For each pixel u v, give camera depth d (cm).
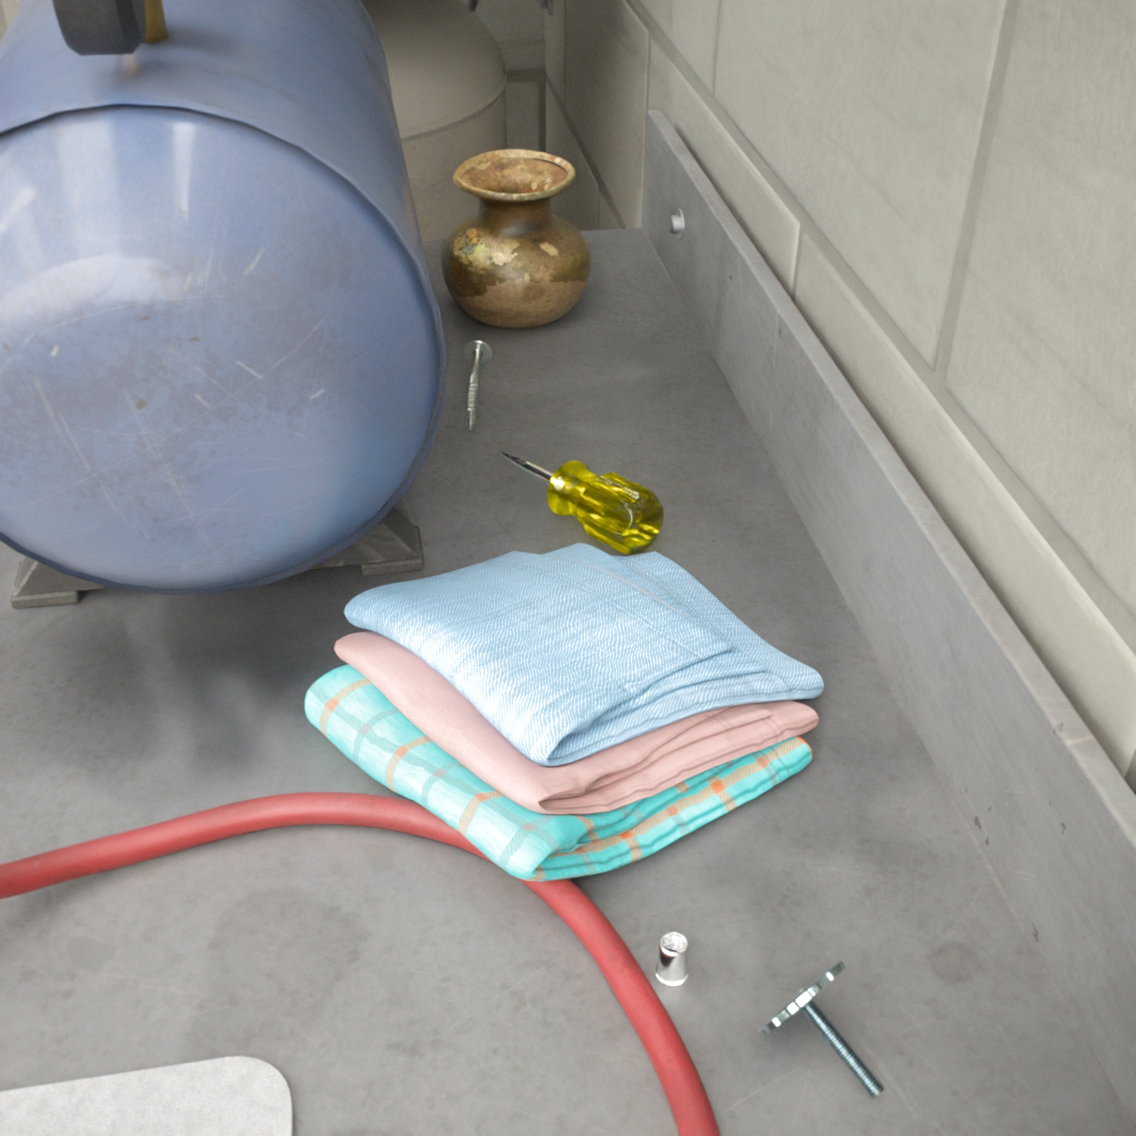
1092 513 49.0
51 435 52.6
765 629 66.7
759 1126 45.6
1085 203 47.6
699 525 73.8
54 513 54.8
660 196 99.6
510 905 52.9
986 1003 49.5
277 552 58.4
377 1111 45.9
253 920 52.3
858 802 57.4
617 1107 46.1
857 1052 47.8
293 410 53.8
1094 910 46.7
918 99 60.3
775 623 67.0
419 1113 45.9
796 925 52.2
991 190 54.2
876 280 66.8
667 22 102.9
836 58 69.5
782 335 74.3
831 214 72.1
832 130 70.9
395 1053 47.7
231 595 68.6
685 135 100.8
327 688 60.1
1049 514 52.1
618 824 54.4
